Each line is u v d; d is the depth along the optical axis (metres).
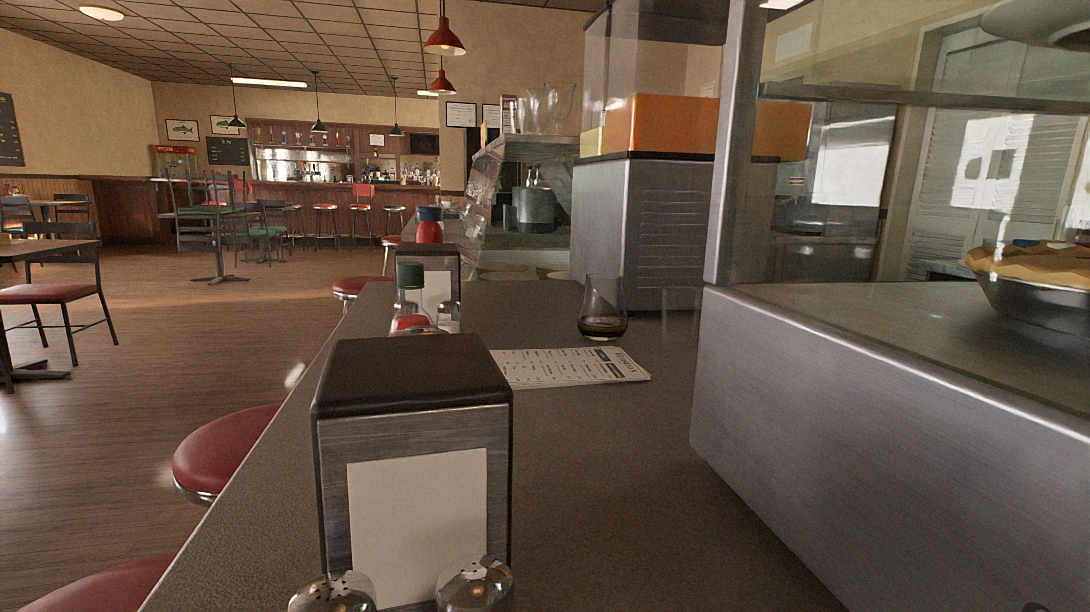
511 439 0.288
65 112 8.051
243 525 0.394
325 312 4.801
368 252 8.811
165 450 2.340
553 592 0.337
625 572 0.357
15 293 3.186
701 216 1.014
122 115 9.481
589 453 0.513
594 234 1.170
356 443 0.259
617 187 1.015
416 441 0.268
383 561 0.276
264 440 0.521
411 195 9.614
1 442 2.379
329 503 0.262
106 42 7.463
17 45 7.189
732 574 0.358
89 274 6.225
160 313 4.603
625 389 0.677
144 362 3.411
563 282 1.408
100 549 1.724
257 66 8.676
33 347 3.641
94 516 1.886
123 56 8.326
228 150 10.948
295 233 9.360
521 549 0.376
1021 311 0.345
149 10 5.903
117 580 0.711
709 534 0.398
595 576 0.352
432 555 0.283
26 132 7.291
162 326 4.217
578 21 5.431
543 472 0.476
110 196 8.693
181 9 5.818
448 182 5.531
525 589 0.339
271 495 0.432
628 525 0.406
